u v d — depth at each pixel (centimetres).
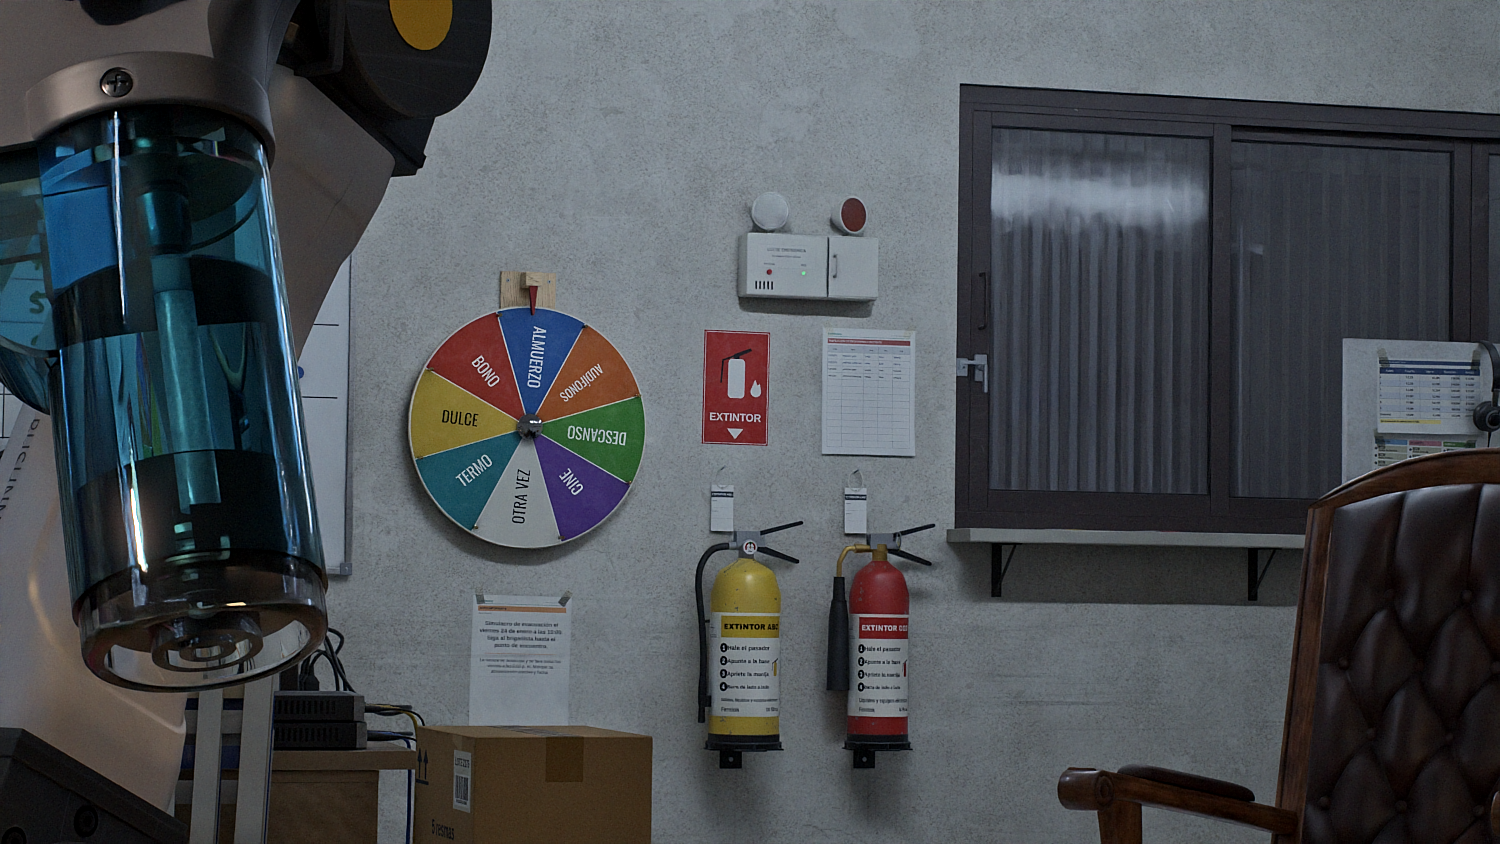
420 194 702.2
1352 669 421.4
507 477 700.3
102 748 81.2
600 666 708.8
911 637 728.3
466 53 91.1
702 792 713.9
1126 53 747.9
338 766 442.8
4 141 46.9
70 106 46.6
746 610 699.6
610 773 409.7
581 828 408.2
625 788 410.3
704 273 718.7
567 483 703.8
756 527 719.6
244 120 47.5
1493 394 607.9
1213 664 747.8
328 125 88.2
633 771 410.7
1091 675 739.6
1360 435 606.0
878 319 729.2
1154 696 743.5
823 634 722.8
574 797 408.0
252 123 47.6
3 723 80.1
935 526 730.9
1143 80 748.8
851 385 726.8
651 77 717.1
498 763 404.9
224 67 47.4
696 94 719.8
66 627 81.3
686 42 719.6
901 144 732.3
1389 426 607.3
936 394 732.2
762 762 717.9
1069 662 738.3
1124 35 747.9
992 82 738.7
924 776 727.9
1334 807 416.3
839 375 726.1
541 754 406.8
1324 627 426.4
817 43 727.8
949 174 735.1
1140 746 742.1
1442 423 610.4
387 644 696.4
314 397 693.0
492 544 703.4
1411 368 609.2
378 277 699.0
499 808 404.7
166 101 46.6
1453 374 611.5
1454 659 412.1
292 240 88.0
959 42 737.0
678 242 717.3
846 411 726.2
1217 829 746.4
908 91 733.2
